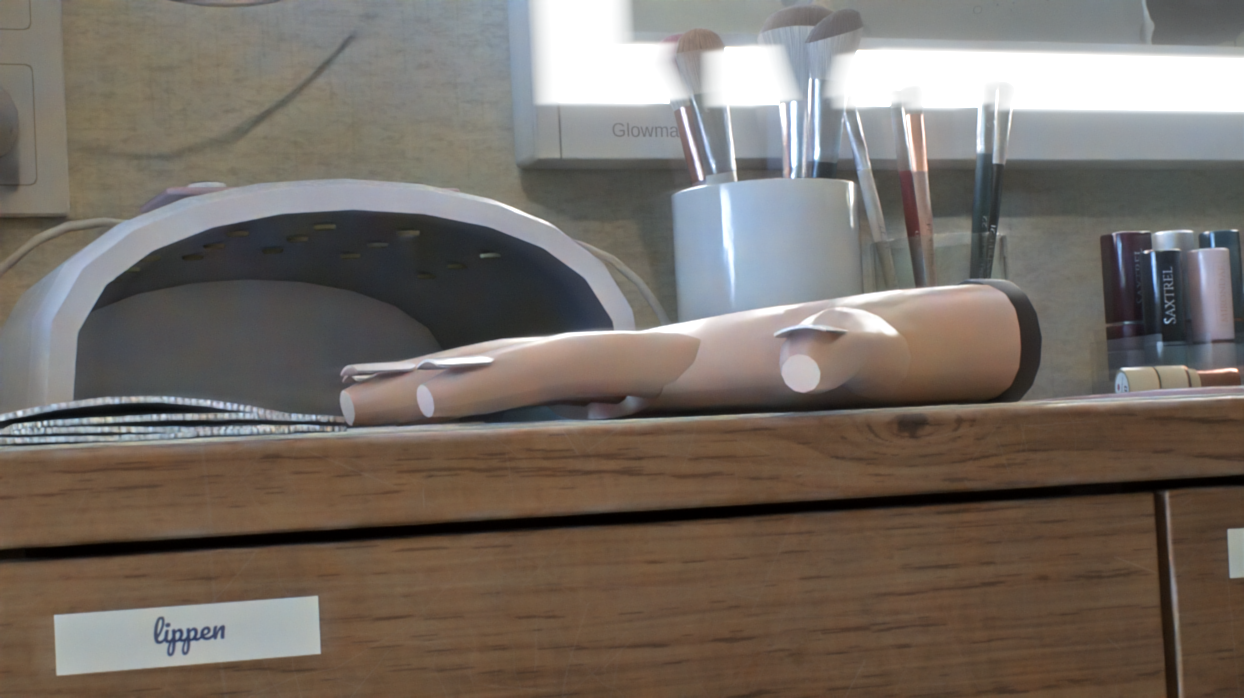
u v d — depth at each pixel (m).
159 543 0.912
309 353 0.806
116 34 0.940
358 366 0.543
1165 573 0.580
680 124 0.917
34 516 0.469
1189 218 1.134
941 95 1.043
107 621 0.476
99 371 0.774
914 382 0.604
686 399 0.565
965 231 1.085
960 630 0.553
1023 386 0.642
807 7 0.917
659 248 1.025
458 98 0.994
